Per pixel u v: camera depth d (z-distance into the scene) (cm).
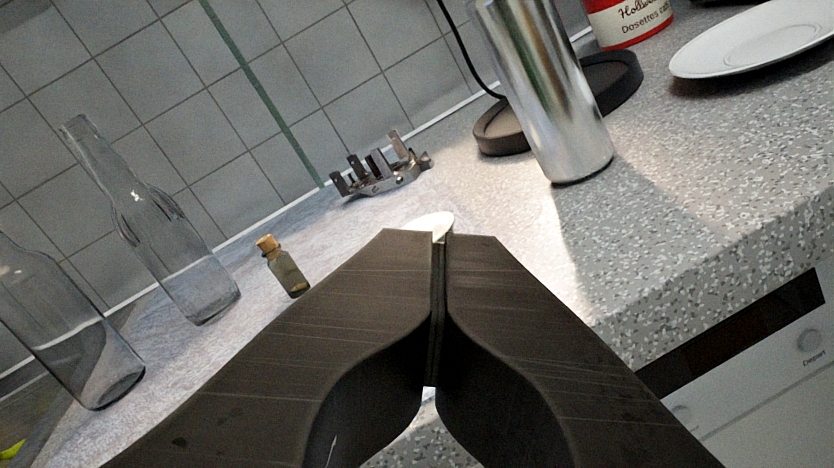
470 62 78.6
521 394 7.3
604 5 69.0
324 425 6.9
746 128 39.7
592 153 44.1
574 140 43.5
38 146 79.4
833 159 32.1
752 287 31.5
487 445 8.4
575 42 86.5
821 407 44.5
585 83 43.4
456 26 84.2
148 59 78.5
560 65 41.7
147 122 80.8
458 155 67.8
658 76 56.8
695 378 41.0
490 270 9.0
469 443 8.7
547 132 43.7
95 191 82.3
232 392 6.6
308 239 68.4
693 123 44.3
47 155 79.9
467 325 7.9
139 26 77.2
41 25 75.2
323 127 85.2
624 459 6.3
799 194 31.0
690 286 30.7
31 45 75.7
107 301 87.3
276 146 84.8
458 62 85.7
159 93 80.0
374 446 8.6
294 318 7.8
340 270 8.7
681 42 62.0
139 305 83.8
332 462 7.6
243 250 79.5
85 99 78.6
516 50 41.2
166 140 82.0
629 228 36.4
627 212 38.2
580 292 33.3
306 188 87.4
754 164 35.5
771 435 44.5
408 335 7.7
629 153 45.5
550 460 6.9
